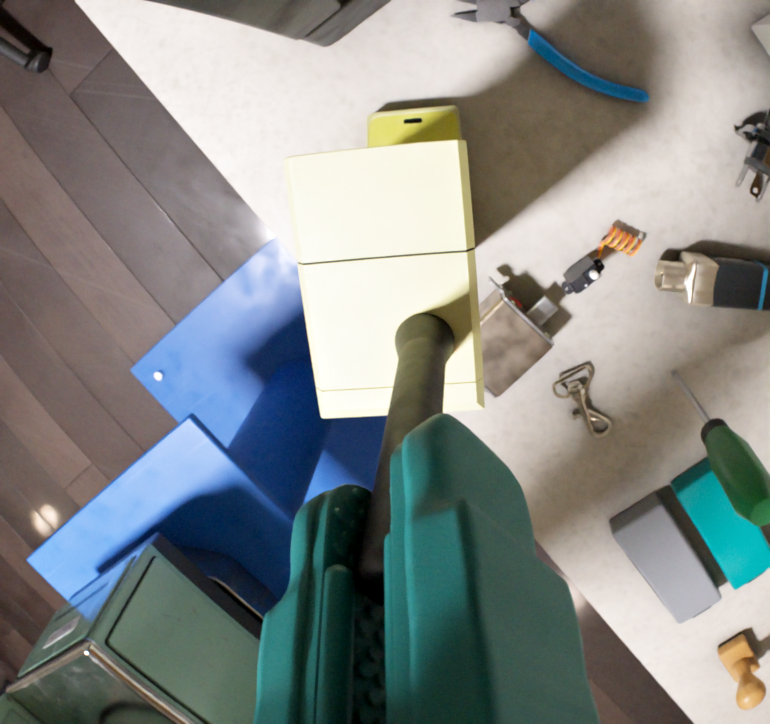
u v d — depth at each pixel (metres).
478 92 0.376
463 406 0.211
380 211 0.189
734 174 0.377
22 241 1.259
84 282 1.283
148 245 1.243
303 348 1.283
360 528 0.119
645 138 0.376
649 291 0.412
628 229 0.399
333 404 0.214
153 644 0.538
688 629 0.518
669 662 0.535
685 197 0.387
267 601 0.716
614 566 0.495
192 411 1.357
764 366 0.423
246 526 0.700
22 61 1.036
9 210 1.236
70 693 0.506
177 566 0.639
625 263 0.407
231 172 0.406
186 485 0.687
